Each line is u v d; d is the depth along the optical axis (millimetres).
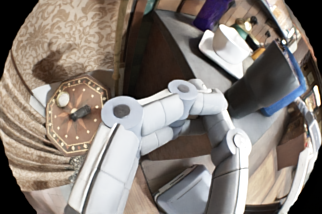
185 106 66
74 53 449
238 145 59
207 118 80
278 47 108
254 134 282
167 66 438
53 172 417
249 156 1353
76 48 431
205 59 327
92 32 402
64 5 186
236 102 243
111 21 395
